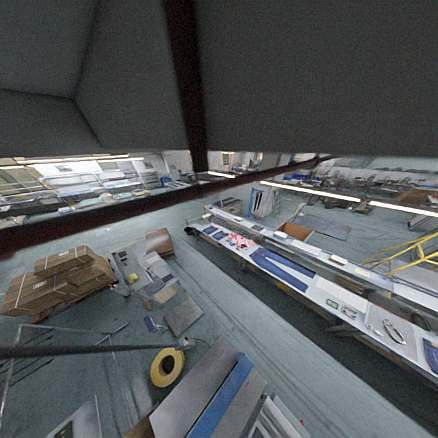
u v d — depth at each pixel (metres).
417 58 0.125
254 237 3.043
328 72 0.163
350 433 1.329
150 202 0.333
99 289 2.584
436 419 1.391
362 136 0.173
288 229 3.692
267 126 0.241
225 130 0.303
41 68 0.647
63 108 1.066
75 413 1.017
